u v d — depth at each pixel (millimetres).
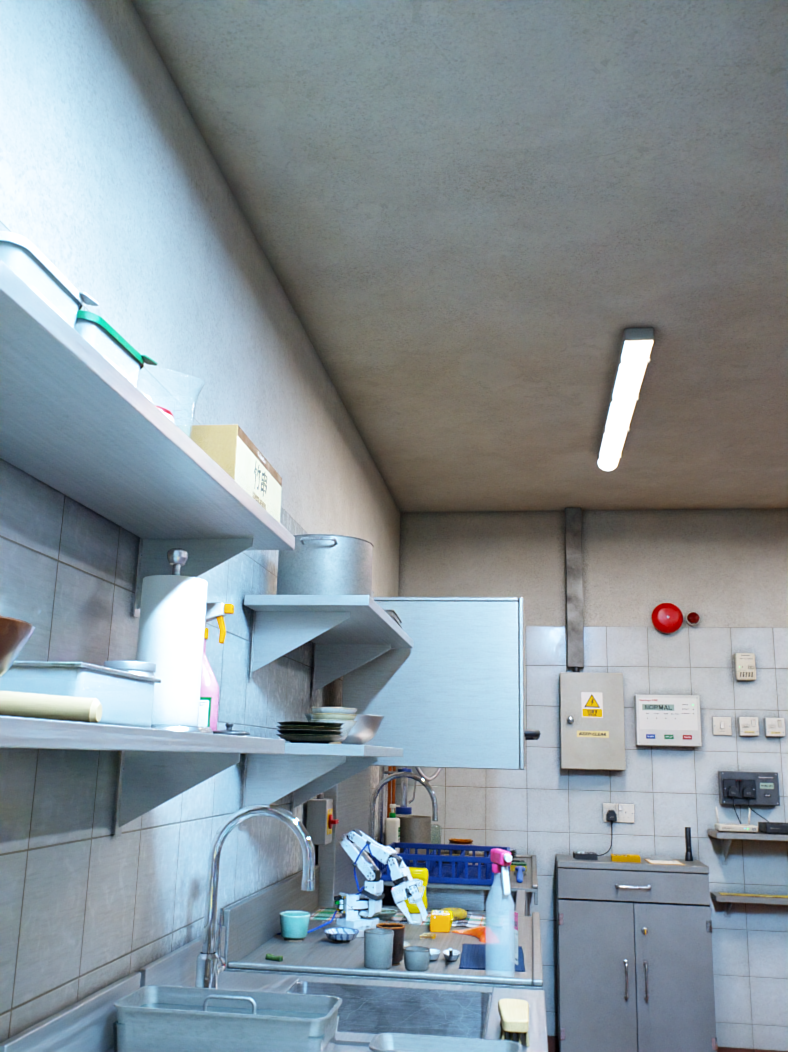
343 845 2663
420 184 2223
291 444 2826
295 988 1993
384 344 3092
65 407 1062
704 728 4747
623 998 4250
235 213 2300
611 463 4015
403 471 4462
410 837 4413
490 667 3137
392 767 4623
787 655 4771
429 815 4835
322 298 2791
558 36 1758
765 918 4519
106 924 1574
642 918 4313
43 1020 1350
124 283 1663
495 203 2291
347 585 2380
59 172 1435
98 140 1567
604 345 3056
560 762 4805
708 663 4814
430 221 2375
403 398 3553
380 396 3539
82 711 990
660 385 3368
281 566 2436
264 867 2506
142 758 1625
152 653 1469
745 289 2673
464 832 4793
